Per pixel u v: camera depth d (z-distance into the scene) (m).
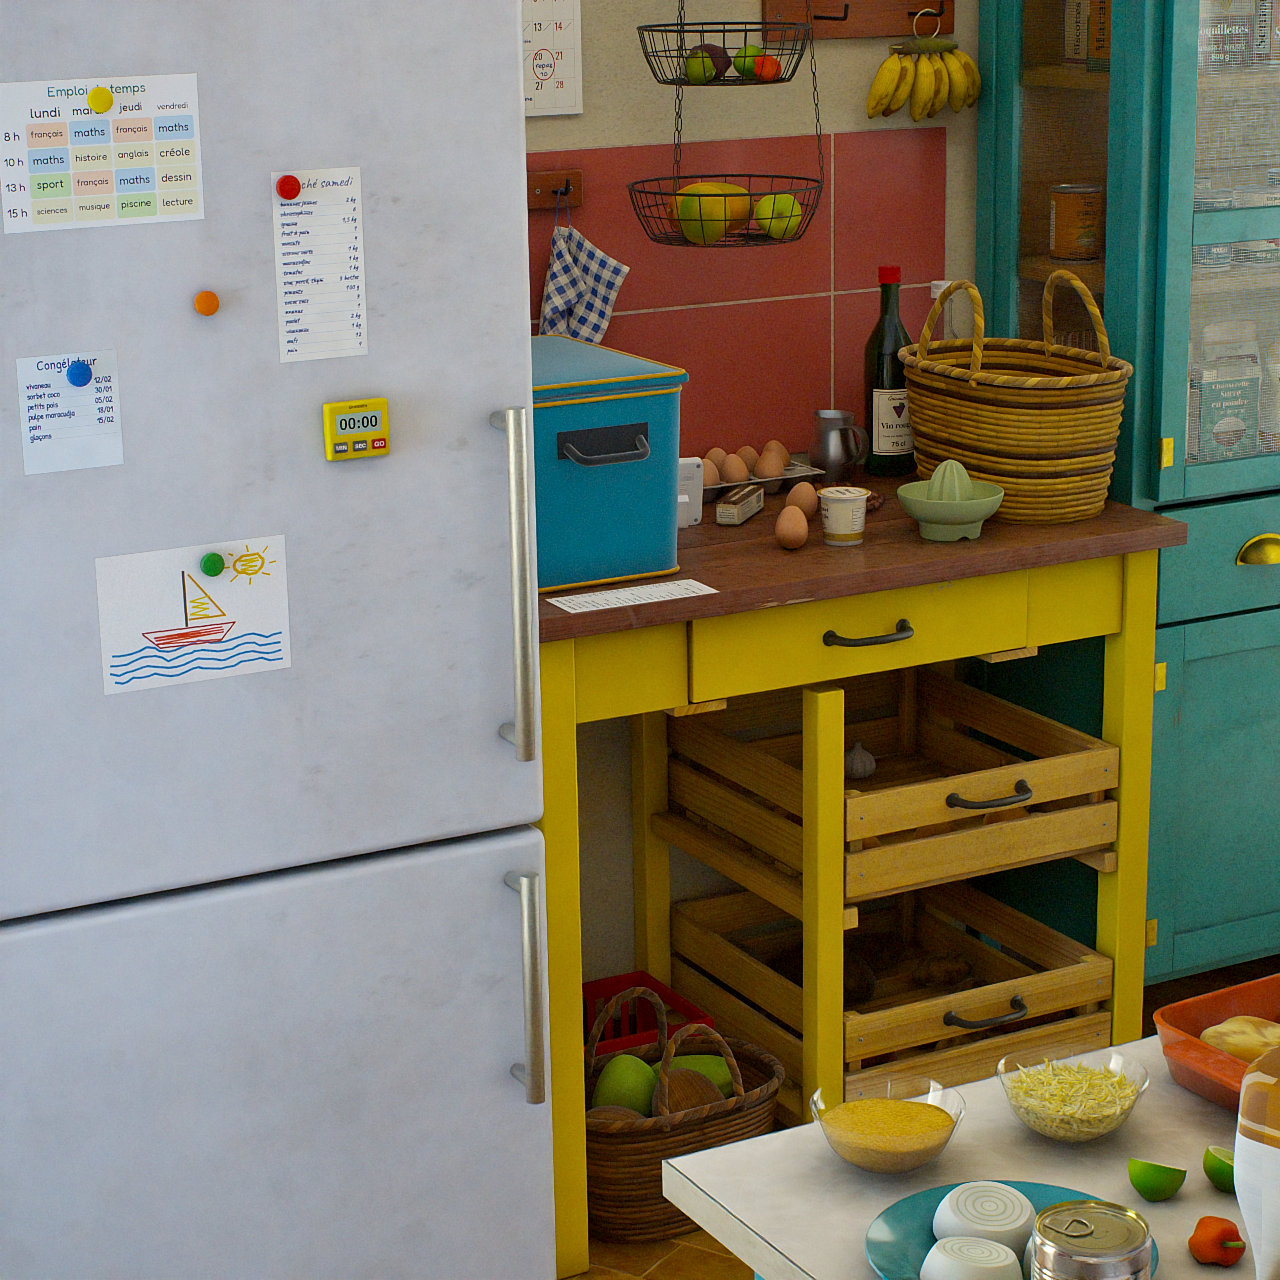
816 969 3.588
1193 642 3.916
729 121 3.889
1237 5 3.719
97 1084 2.989
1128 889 3.801
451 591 3.059
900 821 3.594
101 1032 2.977
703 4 3.829
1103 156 3.810
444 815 3.118
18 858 2.888
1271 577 3.958
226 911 3.016
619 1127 3.508
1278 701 4.029
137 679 2.907
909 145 4.030
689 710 3.409
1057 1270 1.694
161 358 2.841
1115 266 3.803
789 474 3.939
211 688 2.949
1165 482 3.827
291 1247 3.149
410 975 3.143
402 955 3.132
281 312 2.892
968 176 4.099
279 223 2.869
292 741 3.008
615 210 3.827
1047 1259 1.699
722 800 3.847
